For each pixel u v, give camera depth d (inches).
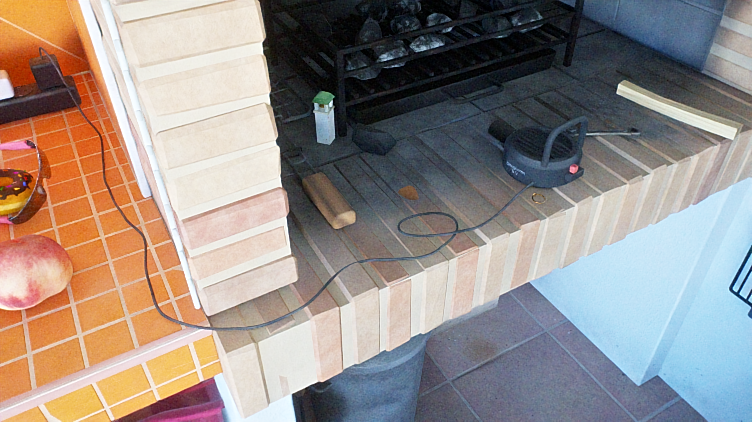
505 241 32.08
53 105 41.19
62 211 33.38
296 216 33.25
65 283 27.93
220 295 27.13
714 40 44.08
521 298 76.31
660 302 59.17
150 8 19.12
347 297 28.82
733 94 43.19
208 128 22.15
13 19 41.85
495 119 41.23
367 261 30.52
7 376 25.10
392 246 31.62
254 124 23.00
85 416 26.30
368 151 37.78
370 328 30.44
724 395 59.93
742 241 52.60
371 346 31.39
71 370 25.29
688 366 62.90
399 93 43.81
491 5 48.17
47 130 39.88
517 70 44.66
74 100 39.89
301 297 28.74
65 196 34.40
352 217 32.18
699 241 52.77
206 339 27.29
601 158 37.34
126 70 20.17
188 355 27.30
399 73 46.21
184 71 20.82
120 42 19.67
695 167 38.25
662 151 37.80
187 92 21.13
